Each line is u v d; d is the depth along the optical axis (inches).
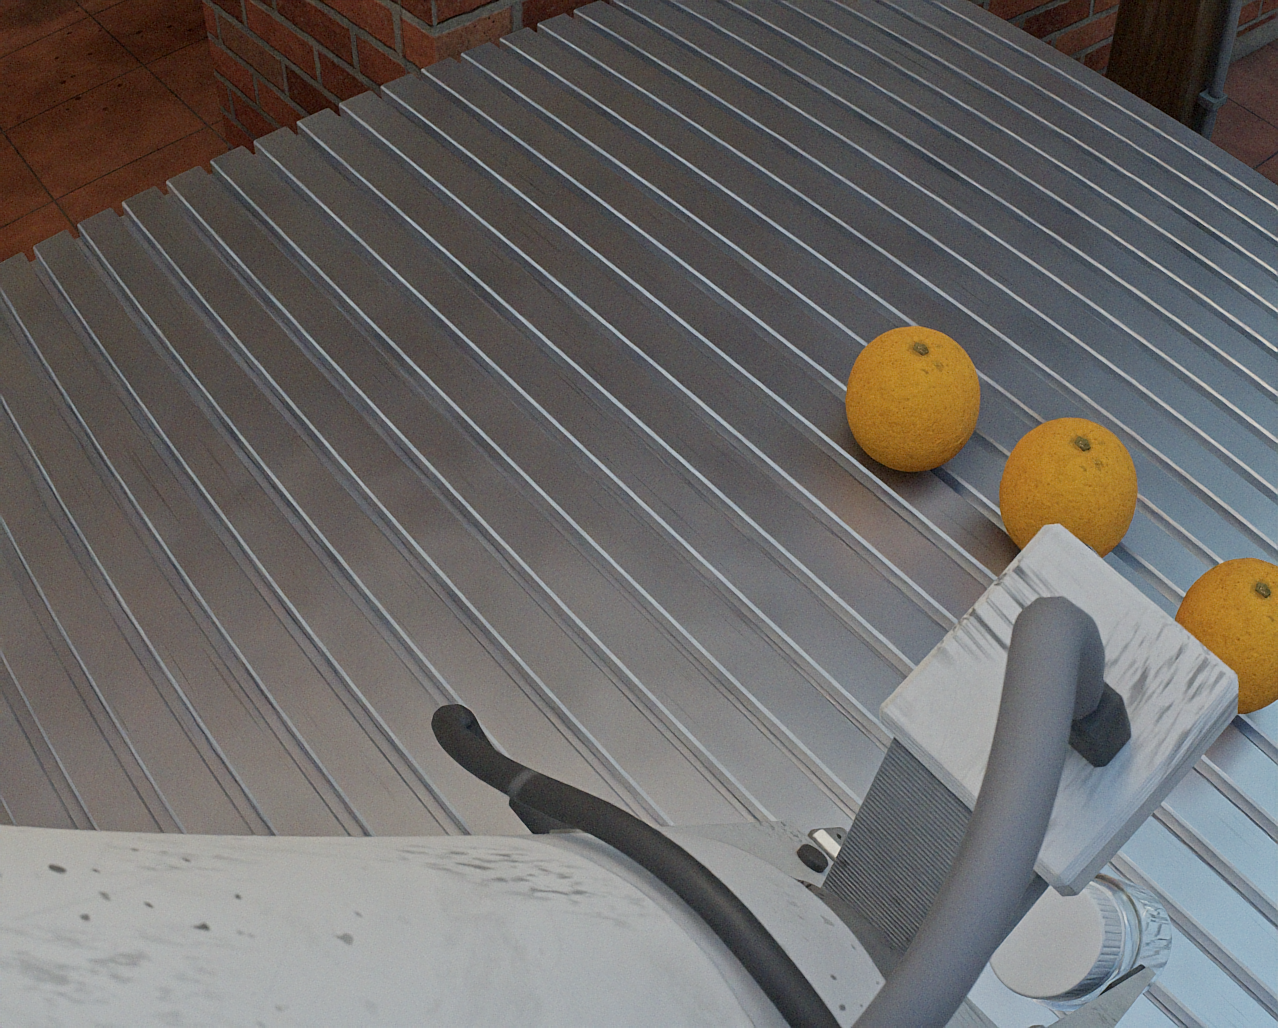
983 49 44.57
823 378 34.07
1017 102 42.35
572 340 34.69
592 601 29.31
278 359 34.33
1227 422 32.82
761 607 29.19
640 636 28.71
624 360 34.20
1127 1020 22.69
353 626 28.86
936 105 42.06
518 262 37.37
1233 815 25.47
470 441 33.06
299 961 4.06
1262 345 35.04
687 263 36.69
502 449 32.23
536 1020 4.57
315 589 29.51
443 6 52.27
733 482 31.53
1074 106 42.34
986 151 40.41
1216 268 37.00
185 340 34.86
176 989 3.58
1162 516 30.85
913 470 30.86
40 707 27.31
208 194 39.14
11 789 25.93
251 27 67.13
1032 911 12.51
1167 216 38.50
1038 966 12.29
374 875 4.92
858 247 37.18
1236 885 24.80
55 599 29.23
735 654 28.40
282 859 4.76
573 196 38.69
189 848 4.56
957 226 37.88
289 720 27.29
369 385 33.67
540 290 35.97
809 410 33.04
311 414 33.02
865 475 31.83
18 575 30.28
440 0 52.00
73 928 3.54
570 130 41.01
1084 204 38.74
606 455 32.09
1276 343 34.85
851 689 27.79
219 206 38.72
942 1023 4.78
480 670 28.14
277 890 4.43
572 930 5.23
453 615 29.07
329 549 30.36
